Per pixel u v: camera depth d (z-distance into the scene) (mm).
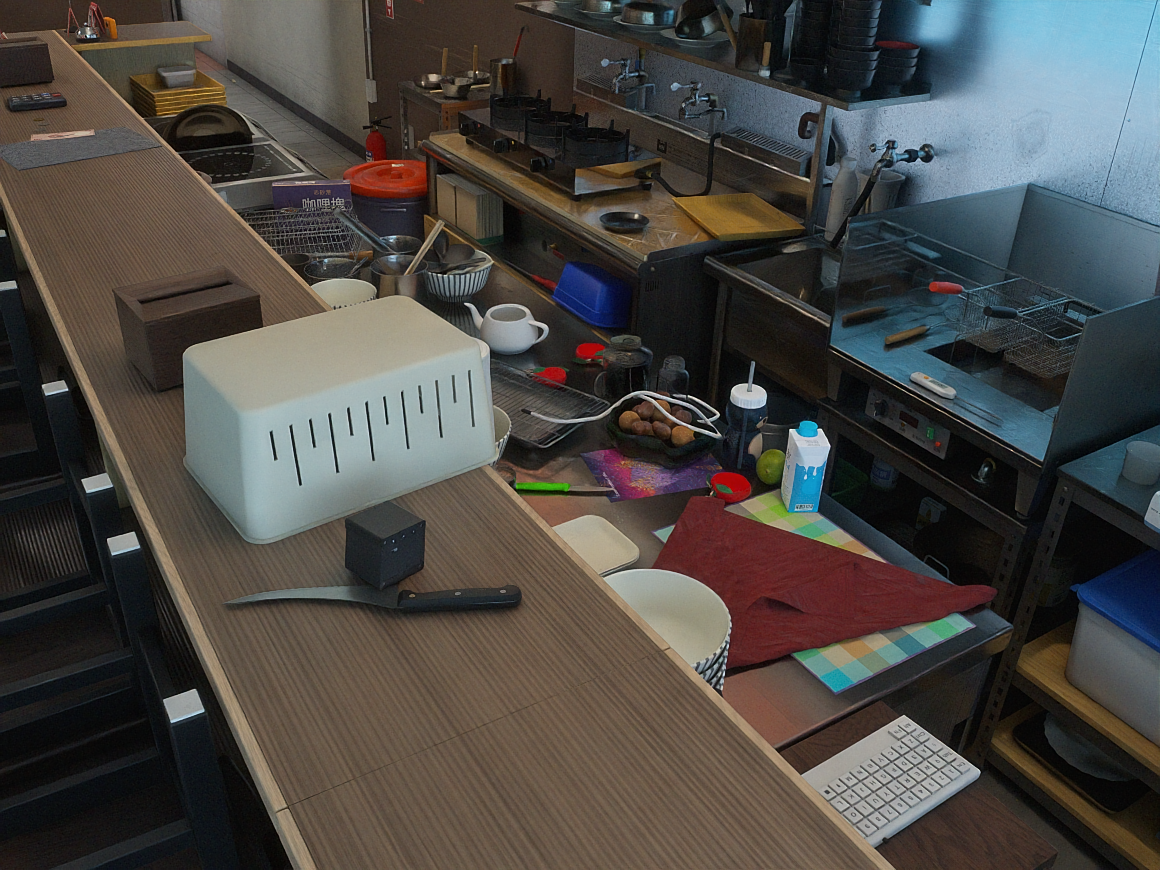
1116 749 2017
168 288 1470
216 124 3211
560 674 991
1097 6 2292
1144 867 2026
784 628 1540
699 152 3505
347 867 800
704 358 3130
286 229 2677
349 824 835
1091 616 2029
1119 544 2584
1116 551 2596
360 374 1171
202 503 1213
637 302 2904
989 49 2550
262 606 1060
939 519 2785
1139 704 1994
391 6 5460
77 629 1554
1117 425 2072
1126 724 2039
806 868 814
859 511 2959
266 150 3205
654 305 2927
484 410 1283
